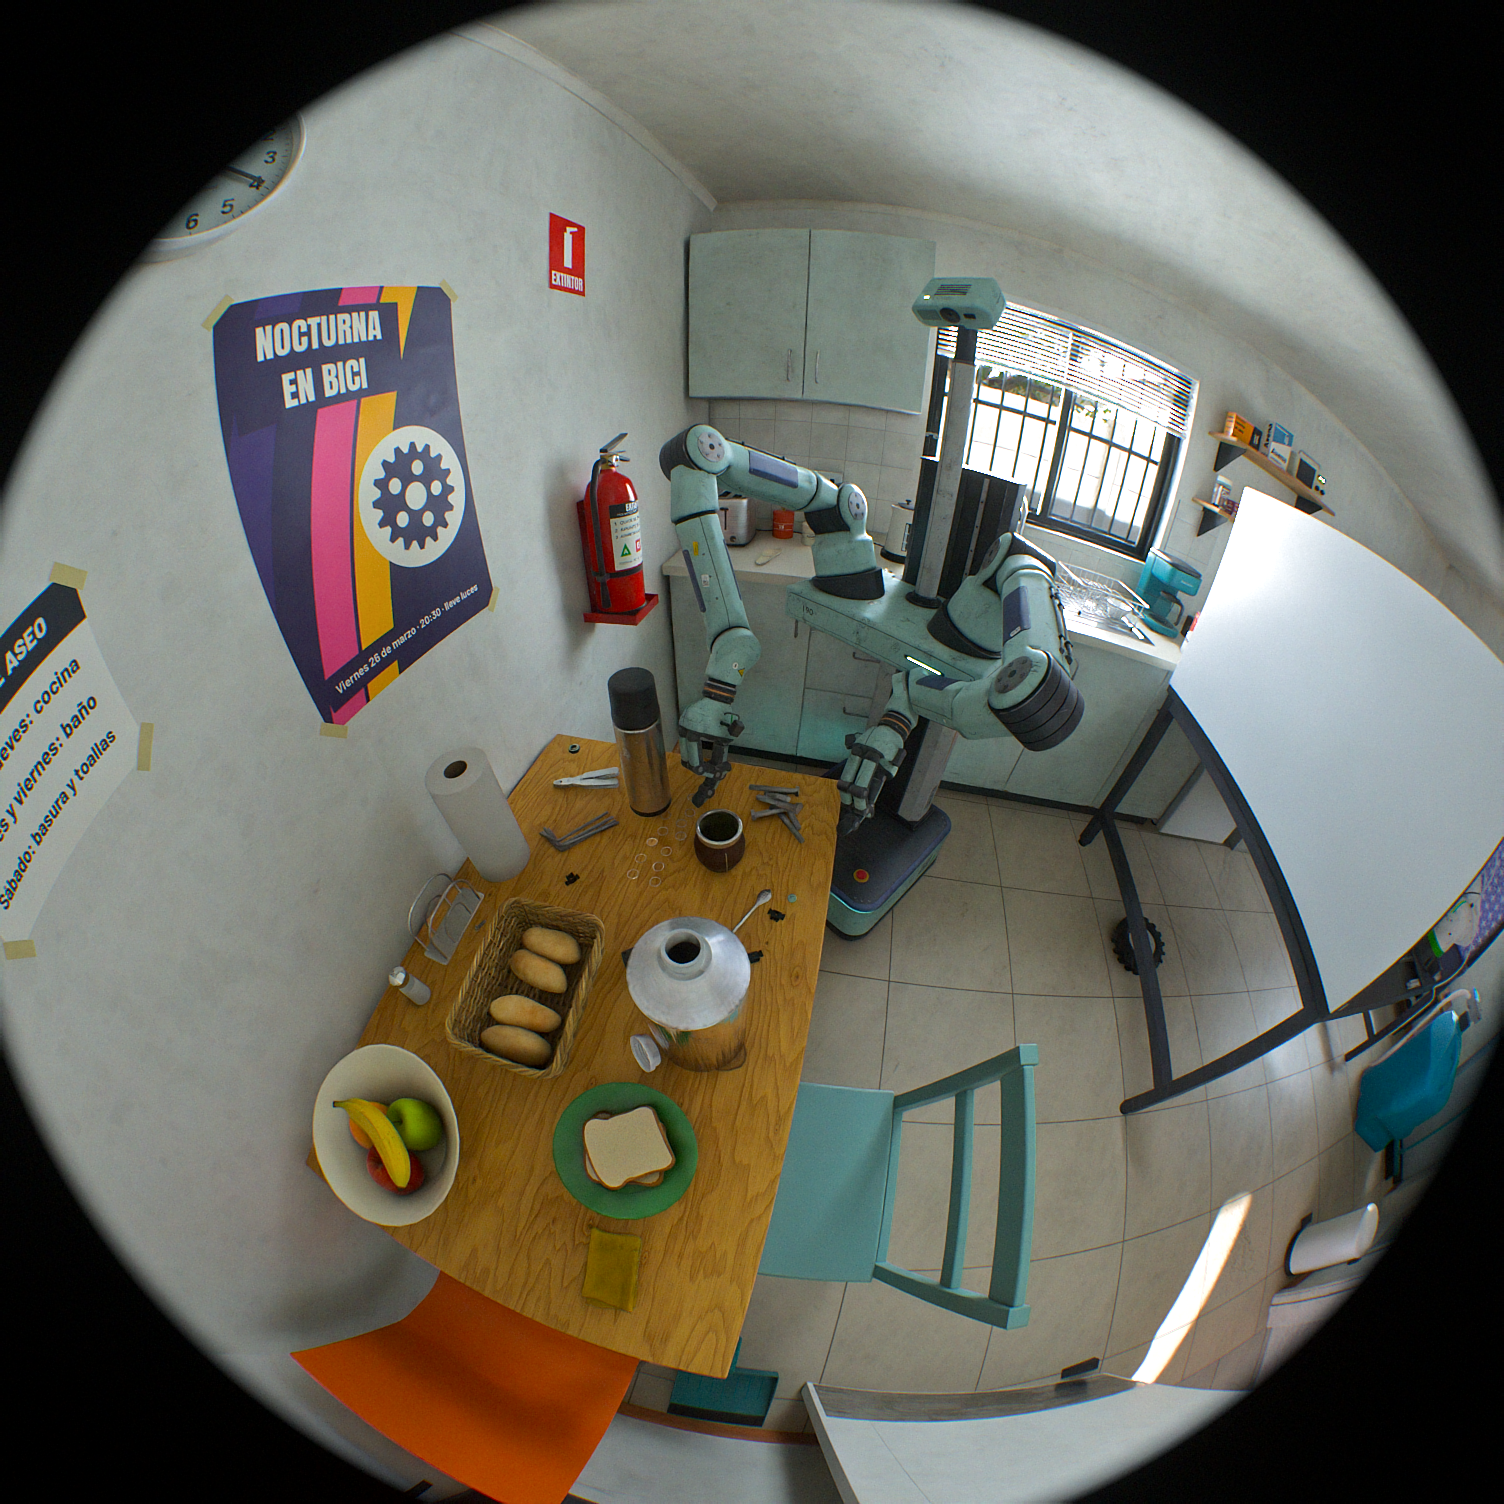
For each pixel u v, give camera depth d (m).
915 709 0.775
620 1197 0.413
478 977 0.580
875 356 1.124
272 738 0.387
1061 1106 1.013
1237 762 0.863
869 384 1.198
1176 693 1.196
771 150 0.541
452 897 0.732
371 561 0.485
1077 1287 0.549
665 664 1.795
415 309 0.346
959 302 0.508
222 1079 0.252
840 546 0.958
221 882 0.314
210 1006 0.267
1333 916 0.431
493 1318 0.367
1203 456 1.090
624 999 0.630
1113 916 1.505
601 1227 0.386
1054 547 1.640
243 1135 0.249
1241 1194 0.531
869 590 0.993
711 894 0.772
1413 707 0.244
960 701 0.593
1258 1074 0.853
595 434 0.938
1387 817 0.316
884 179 0.643
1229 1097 0.842
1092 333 1.008
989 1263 0.692
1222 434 0.923
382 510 0.473
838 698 1.773
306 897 0.453
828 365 1.181
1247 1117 0.748
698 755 0.827
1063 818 1.901
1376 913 0.305
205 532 0.225
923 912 1.571
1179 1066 1.003
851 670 1.678
